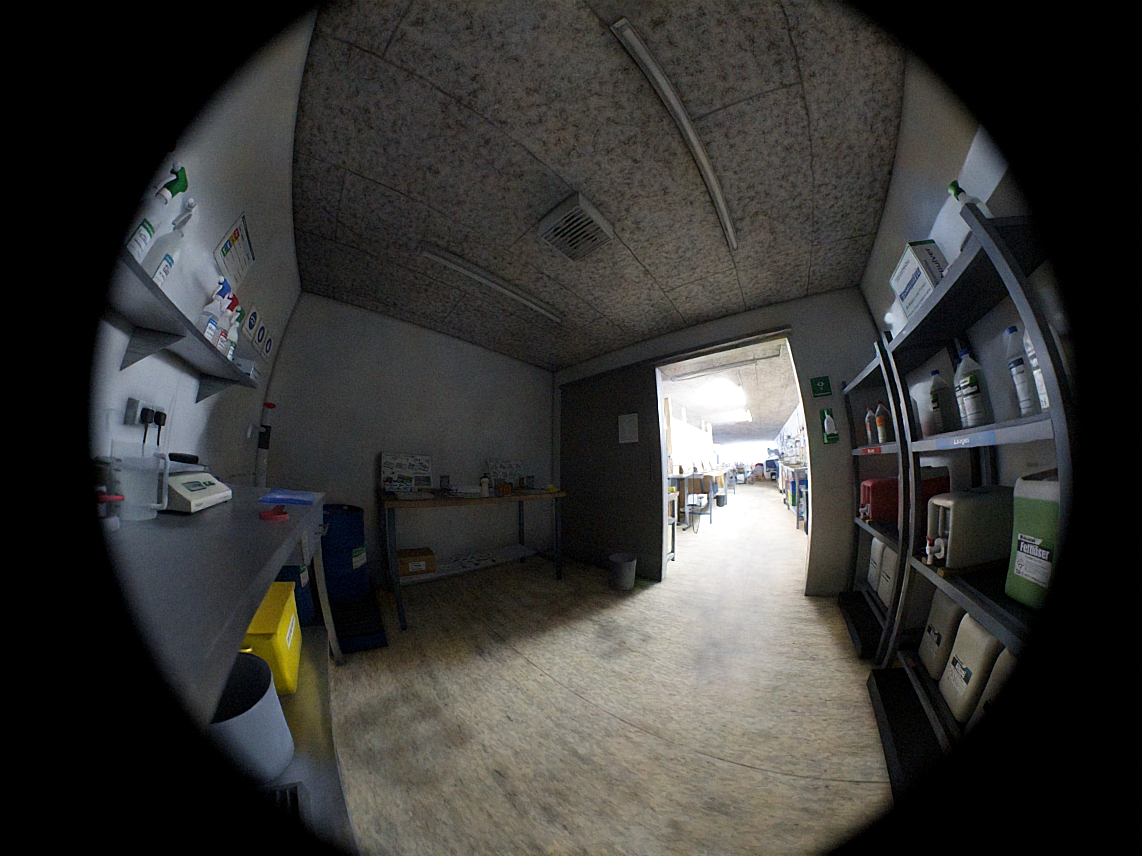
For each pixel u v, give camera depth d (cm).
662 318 197.9
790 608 105.3
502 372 260.9
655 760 34.9
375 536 140.9
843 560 101.0
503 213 97.5
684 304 175.9
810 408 135.8
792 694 45.1
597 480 246.0
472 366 232.6
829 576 104.5
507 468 243.2
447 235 104.9
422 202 80.5
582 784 27.6
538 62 30.5
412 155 55.5
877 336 101.2
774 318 157.7
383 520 143.6
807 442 135.6
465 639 102.0
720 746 34.5
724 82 30.9
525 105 46.3
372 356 156.8
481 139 57.4
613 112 50.4
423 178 68.1
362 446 145.8
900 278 43.8
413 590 143.6
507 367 266.9
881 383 93.5
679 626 118.2
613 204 95.3
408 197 75.2
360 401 147.7
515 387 272.6
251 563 13.7
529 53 26.8
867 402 106.9
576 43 24.5
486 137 57.0
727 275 137.5
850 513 105.6
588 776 30.7
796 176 58.2
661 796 20.9
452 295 158.0
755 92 30.5
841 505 111.2
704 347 191.0
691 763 30.8
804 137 39.3
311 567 82.6
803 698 40.6
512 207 94.6
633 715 57.1
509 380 267.2
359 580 100.8
